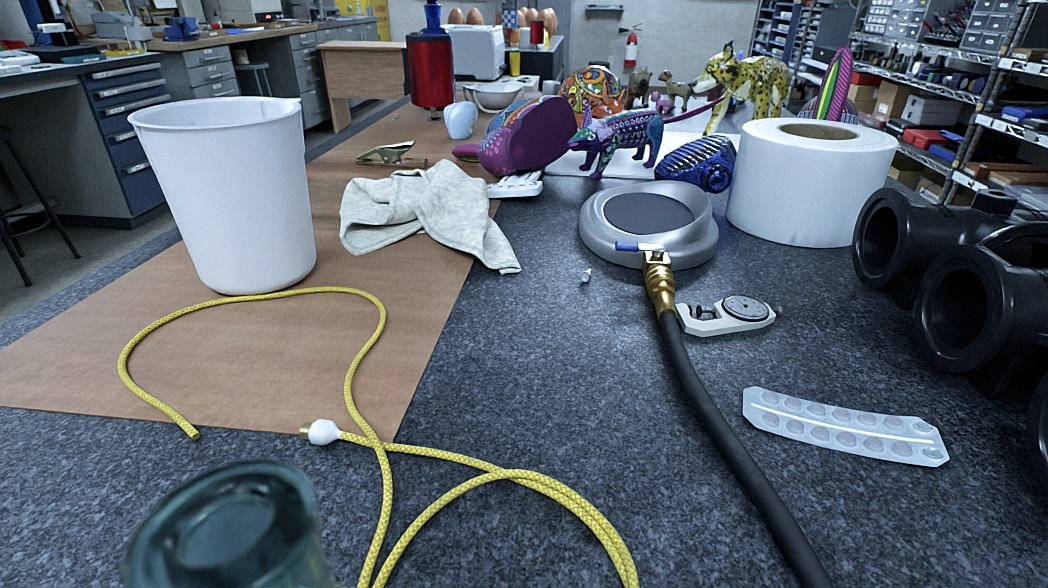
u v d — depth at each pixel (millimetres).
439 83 1022
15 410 340
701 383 349
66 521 271
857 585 247
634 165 814
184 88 3276
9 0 2884
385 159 796
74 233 2921
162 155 388
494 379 373
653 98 1177
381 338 412
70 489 288
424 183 644
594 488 293
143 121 419
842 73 655
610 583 246
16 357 386
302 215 459
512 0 3171
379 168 795
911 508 284
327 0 5298
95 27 3172
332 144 914
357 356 384
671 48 6731
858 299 476
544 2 6233
